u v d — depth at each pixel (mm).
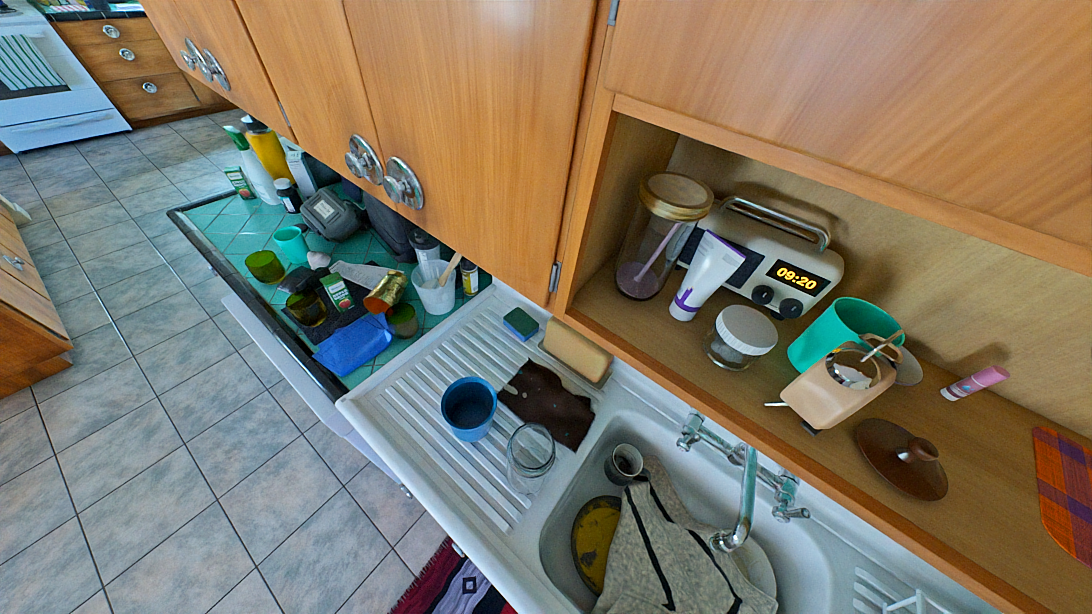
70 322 1860
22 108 2730
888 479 361
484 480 712
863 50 175
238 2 565
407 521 1390
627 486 846
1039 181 163
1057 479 386
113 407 1585
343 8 412
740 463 702
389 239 1085
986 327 430
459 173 445
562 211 378
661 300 525
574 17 253
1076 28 137
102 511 1323
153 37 3099
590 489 876
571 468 752
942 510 353
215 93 3600
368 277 1064
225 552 1275
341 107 543
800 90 198
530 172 366
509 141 360
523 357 931
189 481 1415
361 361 858
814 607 650
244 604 1186
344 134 588
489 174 409
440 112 403
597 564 770
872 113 185
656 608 693
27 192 2558
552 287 461
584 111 300
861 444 385
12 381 1563
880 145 190
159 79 3251
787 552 751
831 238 481
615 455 934
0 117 2674
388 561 1299
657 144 465
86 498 1346
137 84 3162
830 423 342
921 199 199
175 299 2025
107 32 2895
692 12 209
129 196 2637
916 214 204
